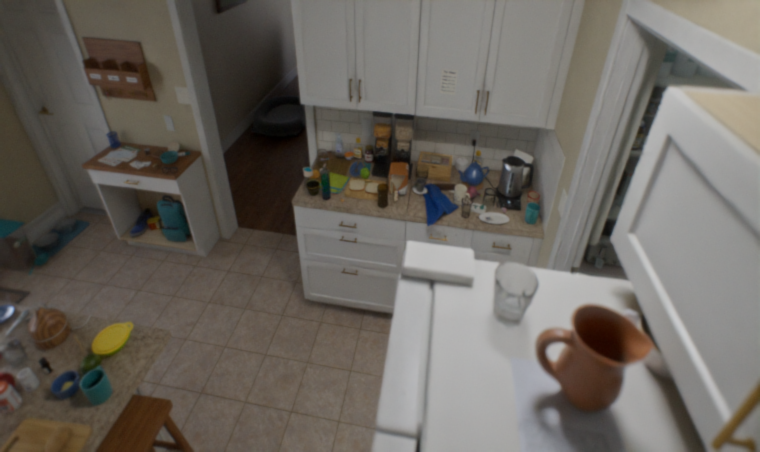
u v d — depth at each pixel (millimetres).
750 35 916
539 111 2357
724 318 513
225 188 3595
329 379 2680
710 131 559
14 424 1475
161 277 3357
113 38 2954
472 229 2469
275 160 4892
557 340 612
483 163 2930
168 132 3286
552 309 807
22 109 3430
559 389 674
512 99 2354
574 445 604
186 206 3211
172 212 3334
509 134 2787
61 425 1456
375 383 2665
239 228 3877
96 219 3936
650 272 681
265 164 4815
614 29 1651
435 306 808
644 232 719
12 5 3107
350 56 2388
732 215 515
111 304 3125
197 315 3061
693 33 1098
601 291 848
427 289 850
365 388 2636
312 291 3014
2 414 1503
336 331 2980
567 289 850
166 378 2656
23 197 3561
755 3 911
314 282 2962
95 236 3741
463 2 2144
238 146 5149
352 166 2922
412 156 3002
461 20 2190
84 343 1741
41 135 3595
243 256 3577
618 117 1696
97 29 2941
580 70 2019
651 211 702
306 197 2627
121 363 1670
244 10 5220
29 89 3450
